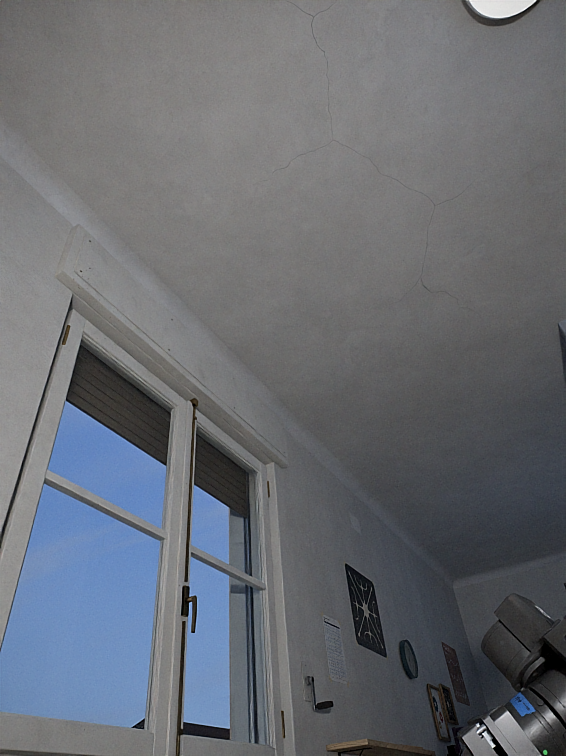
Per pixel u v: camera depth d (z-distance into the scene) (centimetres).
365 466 368.4
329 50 169.5
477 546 493.4
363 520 378.7
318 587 269.7
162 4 157.0
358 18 163.4
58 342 178.7
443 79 178.7
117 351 201.1
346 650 269.9
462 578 556.0
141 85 173.4
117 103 177.0
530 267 243.5
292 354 276.4
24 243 174.1
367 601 322.9
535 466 385.7
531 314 266.7
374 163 199.6
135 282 216.9
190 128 184.9
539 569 527.3
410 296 251.7
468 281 247.2
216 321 254.9
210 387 239.2
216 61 169.6
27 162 188.3
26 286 167.1
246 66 171.3
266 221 215.2
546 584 516.9
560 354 291.9
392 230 222.8
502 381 306.6
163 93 175.7
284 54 169.5
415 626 389.7
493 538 481.7
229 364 275.4
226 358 273.0
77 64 167.4
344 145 193.5
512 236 229.6
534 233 229.2
